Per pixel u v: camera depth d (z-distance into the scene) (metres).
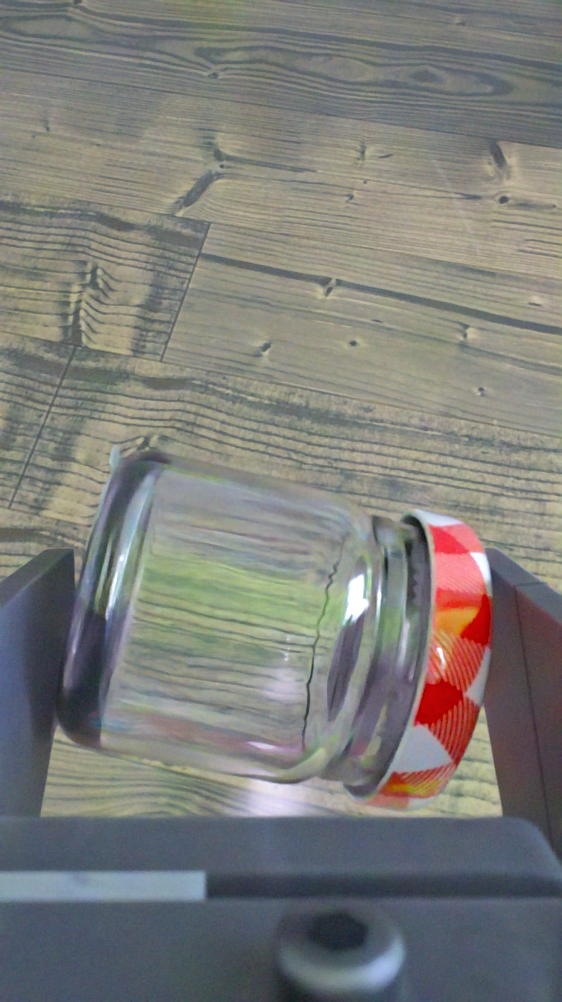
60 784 0.233
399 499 0.266
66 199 0.326
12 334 0.299
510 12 0.363
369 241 0.311
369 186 0.323
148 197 0.325
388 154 0.330
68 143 0.339
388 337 0.293
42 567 0.118
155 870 0.054
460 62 0.351
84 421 0.283
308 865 0.054
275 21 0.366
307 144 0.334
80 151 0.336
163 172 0.330
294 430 0.278
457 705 0.107
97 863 0.054
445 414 0.279
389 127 0.336
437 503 0.265
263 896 0.054
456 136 0.333
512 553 0.257
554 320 0.293
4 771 0.097
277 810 0.228
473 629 0.108
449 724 0.107
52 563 0.121
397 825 0.059
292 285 0.304
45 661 0.115
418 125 0.336
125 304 0.303
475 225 0.313
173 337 0.296
